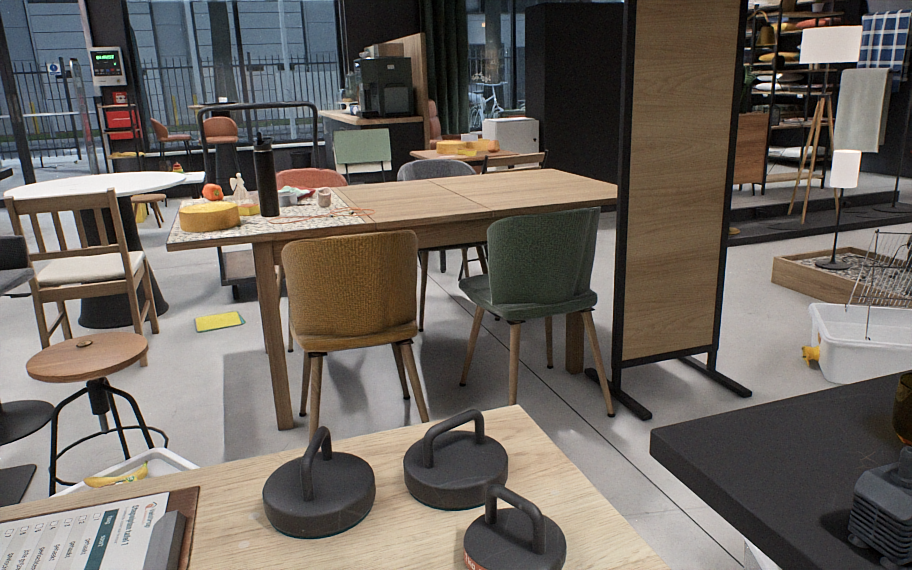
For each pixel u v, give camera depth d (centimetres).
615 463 219.4
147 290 342.2
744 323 334.5
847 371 264.8
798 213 546.9
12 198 272.4
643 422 244.2
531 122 565.4
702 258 259.3
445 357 307.2
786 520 73.4
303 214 253.0
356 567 57.4
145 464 186.9
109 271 302.6
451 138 773.2
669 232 250.9
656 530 186.7
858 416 94.4
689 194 249.2
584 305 238.6
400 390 276.4
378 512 64.6
